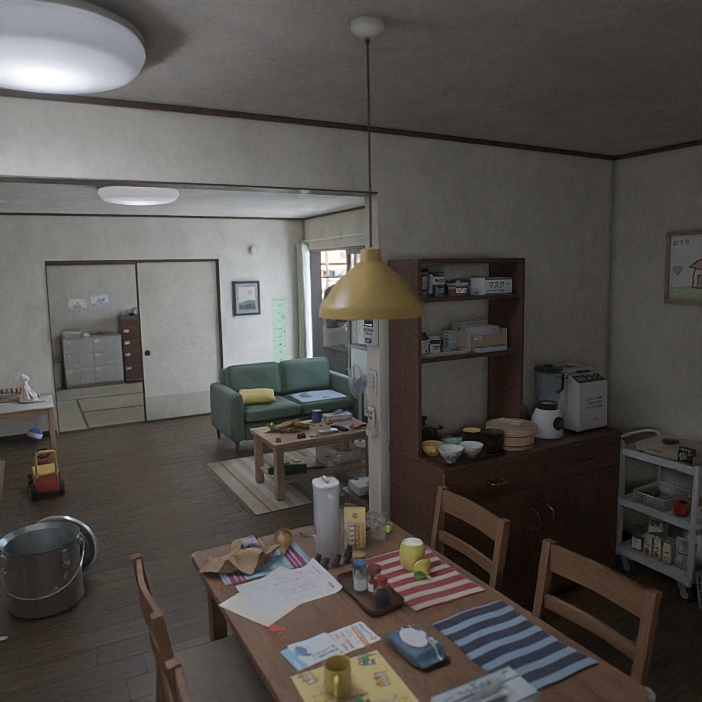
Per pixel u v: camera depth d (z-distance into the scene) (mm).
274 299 7546
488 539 2791
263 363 6256
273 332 7586
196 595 3201
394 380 2920
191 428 6683
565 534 3053
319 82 2099
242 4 1460
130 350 9457
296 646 1636
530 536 2928
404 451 2890
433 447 2790
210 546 3784
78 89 1705
